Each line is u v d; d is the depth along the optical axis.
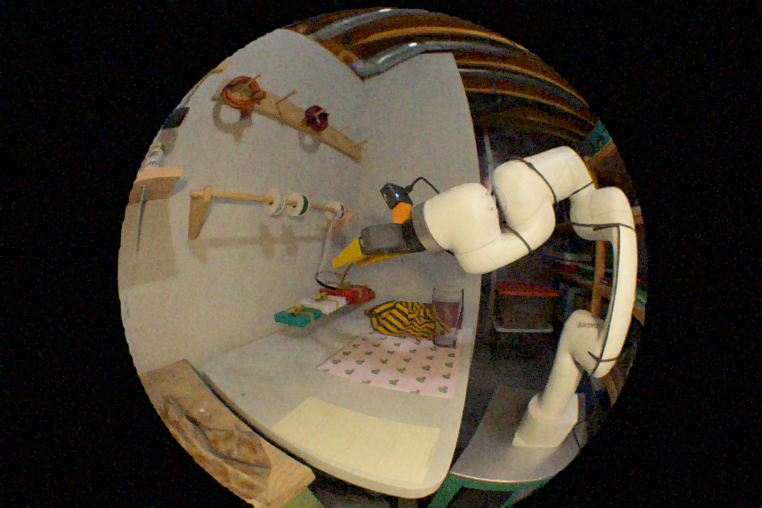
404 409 0.328
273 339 0.586
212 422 0.188
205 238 0.419
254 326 0.587
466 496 0.319
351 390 0.383
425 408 0.327
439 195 0.279
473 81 1.198
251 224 0.563
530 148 1.637
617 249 0.135
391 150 1.057
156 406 0.075
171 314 0.318
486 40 0.566
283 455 0.181
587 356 0.185
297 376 0.414
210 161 0.381
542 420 0.253
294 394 0.351
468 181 0.939
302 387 0.377
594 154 0.683
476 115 1.391
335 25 0.418
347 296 0.778
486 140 1.820
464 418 1.080
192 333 0.377
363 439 0.254
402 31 0.609
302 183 0.749
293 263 0.749
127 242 0.152
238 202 0.506
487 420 0.384
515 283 1.921
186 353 0.347
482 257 0.262
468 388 1.396
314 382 0.400
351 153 1.004
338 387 0.391
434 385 0.395
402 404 0.342
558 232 1.667
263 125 0.516
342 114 0.910
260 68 0.376
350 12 0.309
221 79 0.252
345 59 0.888
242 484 0.091
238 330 0.528
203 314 0.418
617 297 0.135
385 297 1.134
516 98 1.135
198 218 0.333
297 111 0.615
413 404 0.340
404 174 1.051
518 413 0.375
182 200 0.329
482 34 0.416
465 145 0.912
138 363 0.143
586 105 0.479
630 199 0.414
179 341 0.332
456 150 0.934
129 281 0.172
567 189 0.217
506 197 0.251
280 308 0.695
